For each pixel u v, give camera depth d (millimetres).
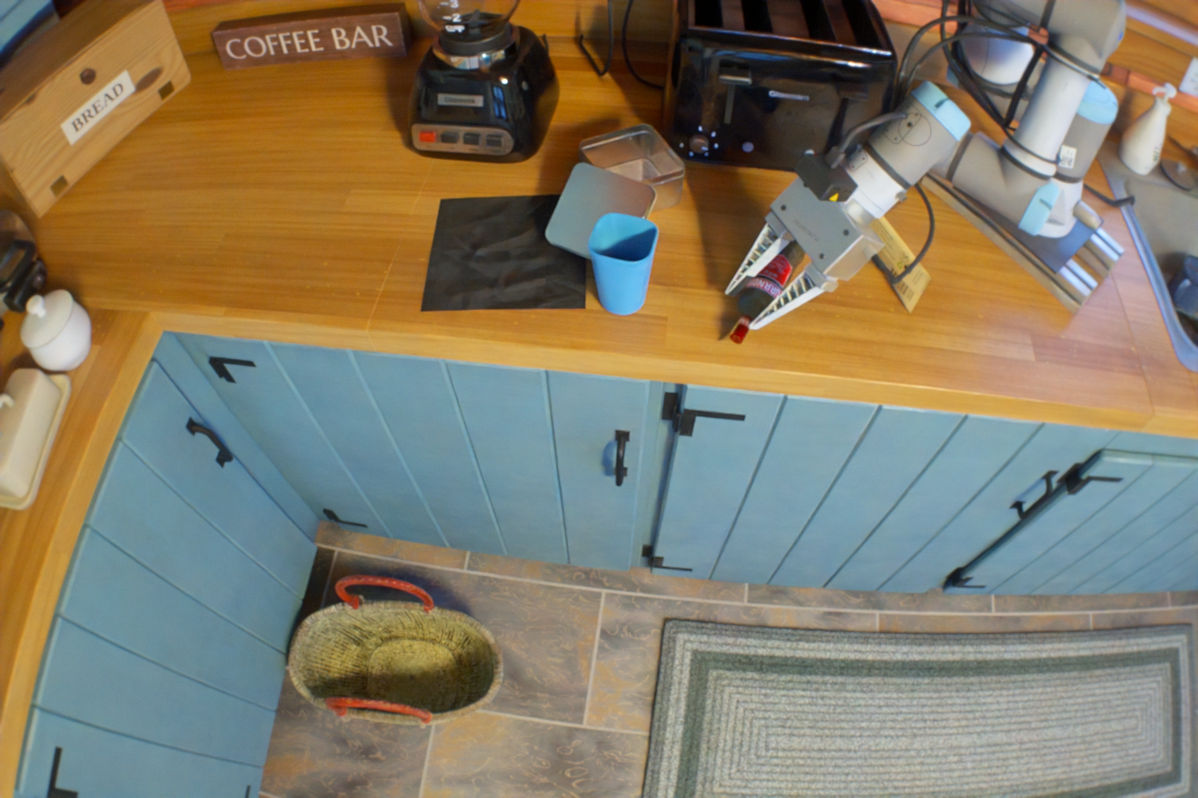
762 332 792
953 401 762
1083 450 851
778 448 952
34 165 899
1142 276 840
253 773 1179
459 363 885
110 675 785
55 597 662
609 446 1009
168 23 1011
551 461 1073
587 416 948
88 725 723
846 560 1280
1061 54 531
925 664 1417
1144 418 726
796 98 823
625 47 1012
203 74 1145
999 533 1156
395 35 1079
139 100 1040
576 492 1154
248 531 1190
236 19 1128
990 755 1284
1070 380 748
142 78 1022
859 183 650
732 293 788
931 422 848
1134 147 933
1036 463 897
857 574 1329
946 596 1507
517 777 1337
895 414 845
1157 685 1303
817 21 896
